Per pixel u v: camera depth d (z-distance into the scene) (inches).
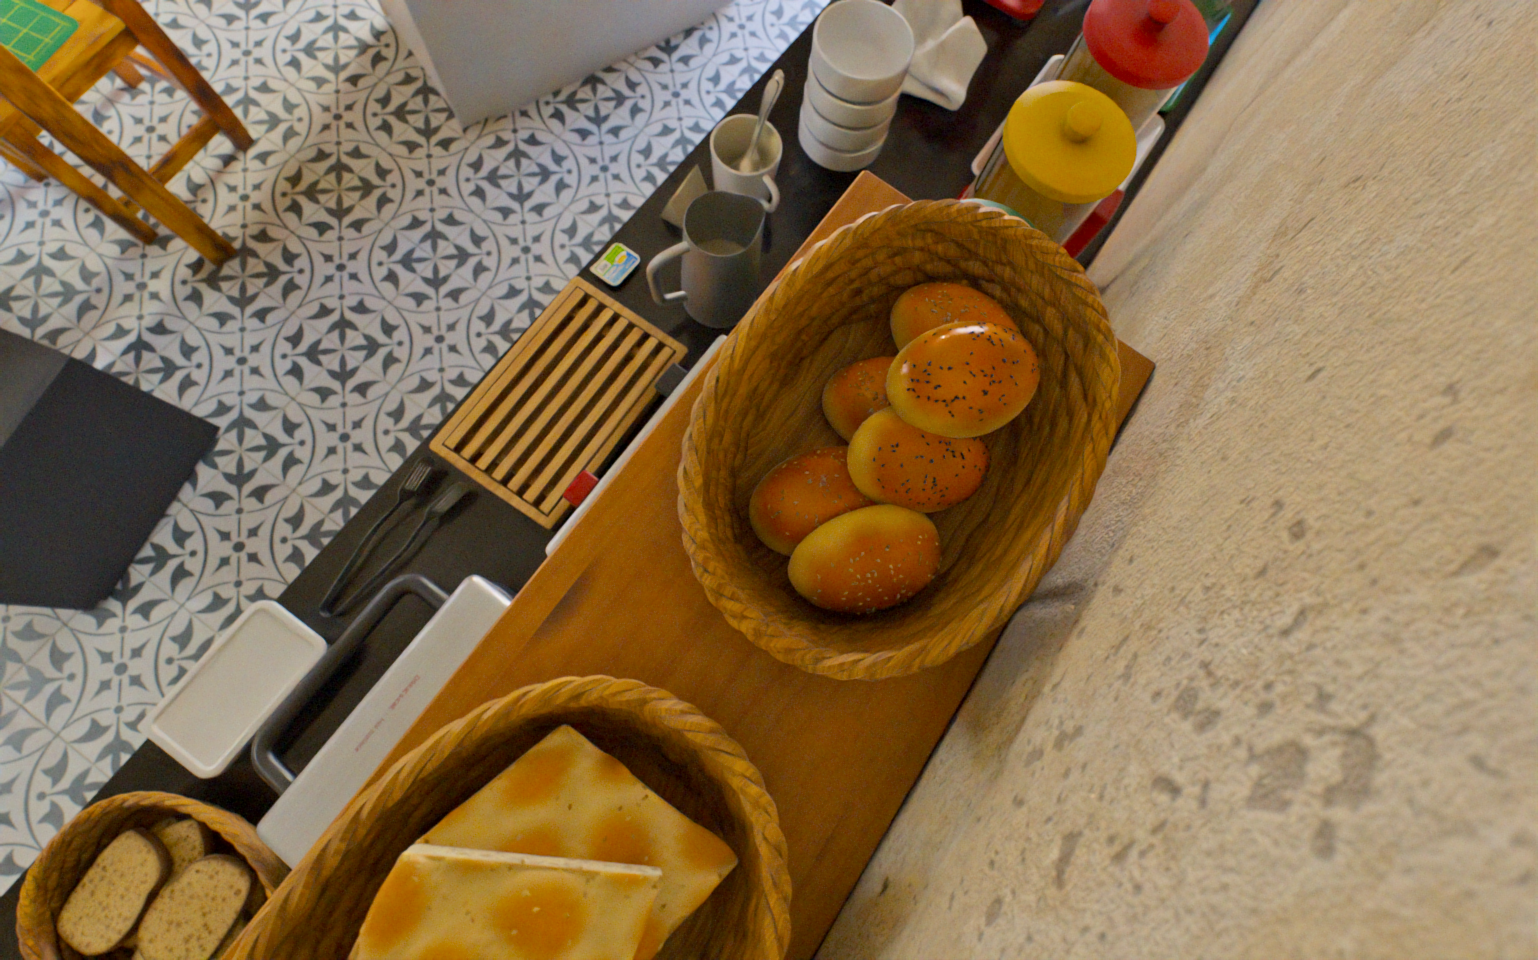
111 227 75.28
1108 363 15.70
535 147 83.14
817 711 16.30
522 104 84.08
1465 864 5.45
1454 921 5.27
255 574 67.81
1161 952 7.43
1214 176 28.88
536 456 37.61
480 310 77.15
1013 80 49.22
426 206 79.71
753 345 15.09
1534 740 5.56
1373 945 5.66
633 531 16.94
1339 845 6.44
